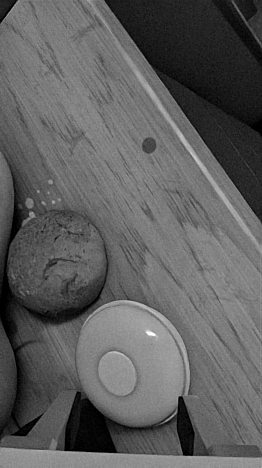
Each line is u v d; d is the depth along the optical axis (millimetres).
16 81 279
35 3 266
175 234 233
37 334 289
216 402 230
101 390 229
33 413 298
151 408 216
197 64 584
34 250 248
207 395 232
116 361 222
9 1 319
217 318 225
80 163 260
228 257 219
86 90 253
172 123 229
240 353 221
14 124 283
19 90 278
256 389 218
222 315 224
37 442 115
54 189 271
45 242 247
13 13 275
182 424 161
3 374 251
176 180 230
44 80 268
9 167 270
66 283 244
